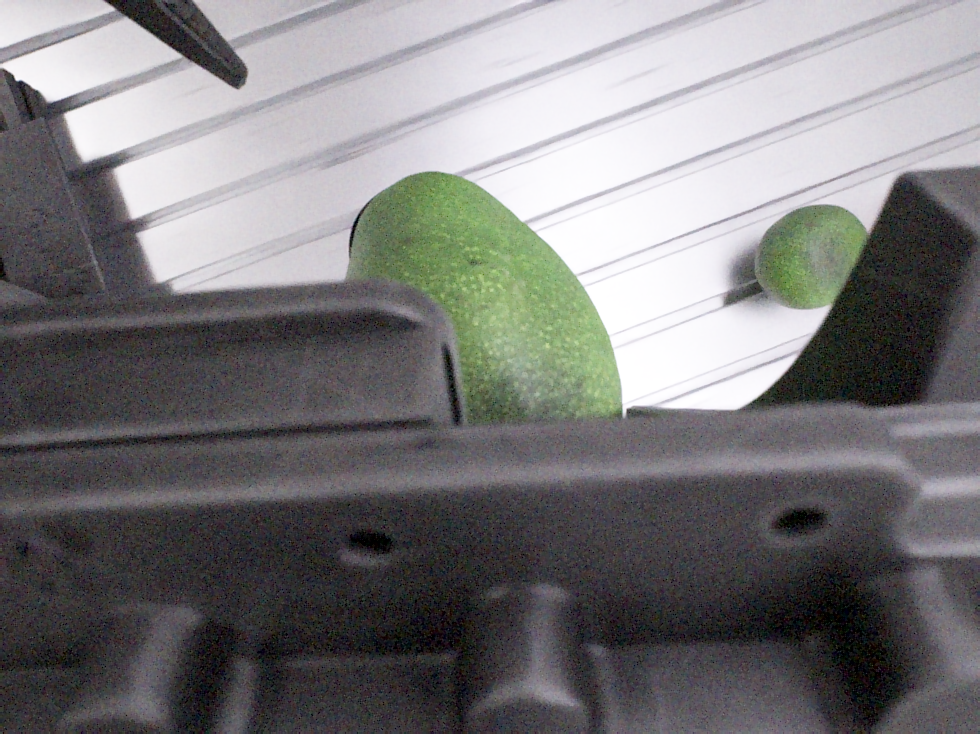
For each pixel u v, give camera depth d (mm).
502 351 130
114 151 474
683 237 489
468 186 171
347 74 485
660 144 478
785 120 479
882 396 55
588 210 489
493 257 141
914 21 481
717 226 490
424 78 477
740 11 480
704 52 479
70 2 476
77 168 475
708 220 478
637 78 479
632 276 477
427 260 142
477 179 478
